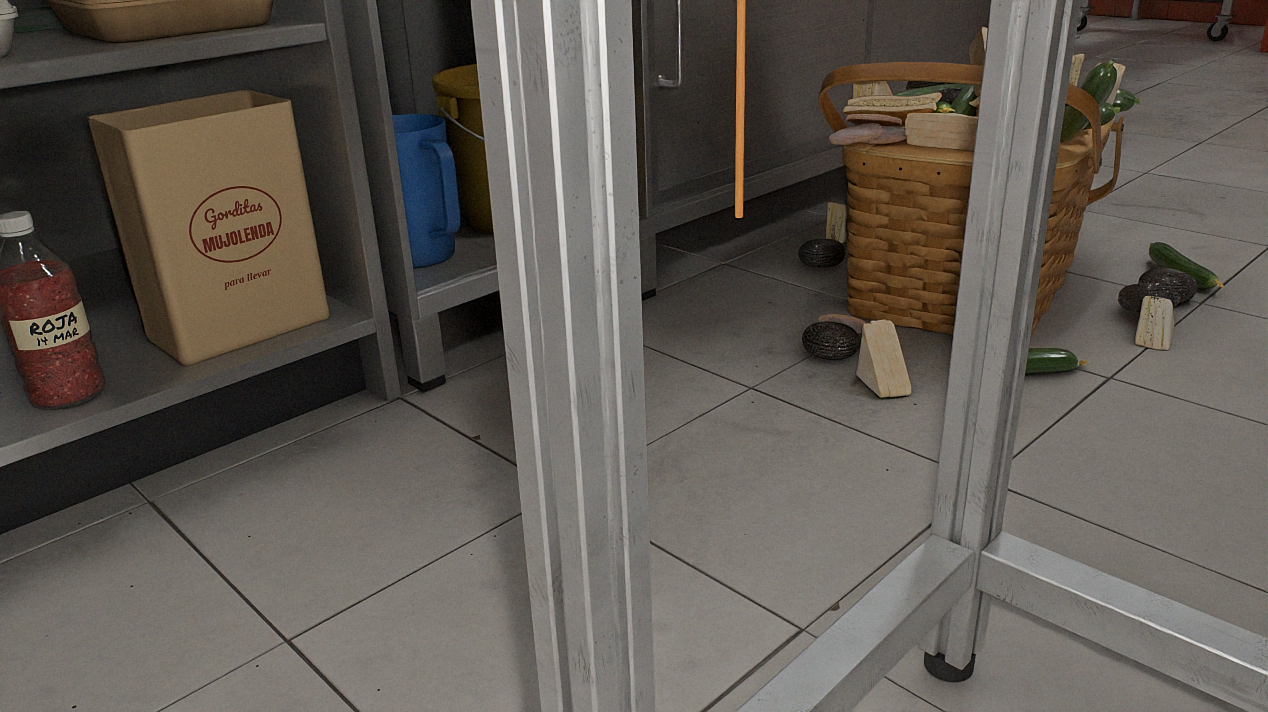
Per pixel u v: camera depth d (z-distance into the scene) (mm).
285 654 880
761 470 1121
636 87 1450
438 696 828
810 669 648
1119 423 1183
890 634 676
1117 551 966
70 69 941
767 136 1687
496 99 346
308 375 1270
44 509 1088
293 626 913
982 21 2130
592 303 367
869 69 1280
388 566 989
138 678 861
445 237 1358
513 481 1120
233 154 1111
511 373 397
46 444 1019
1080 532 995
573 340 365
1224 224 1797
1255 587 914
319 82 1157
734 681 831
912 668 836
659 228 1550
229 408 1207
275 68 1225
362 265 1229
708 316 1514
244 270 1159
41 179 1441
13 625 930
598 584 417
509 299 381
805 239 1811
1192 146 2281
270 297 1191
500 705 816
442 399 1304
